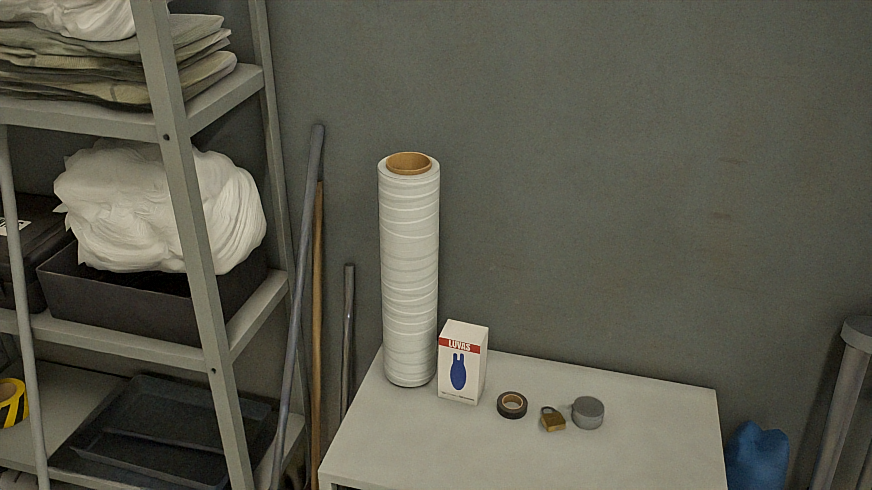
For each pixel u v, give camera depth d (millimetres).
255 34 1314
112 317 1375
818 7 1071
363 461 1288
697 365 1462
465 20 1215
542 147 1300
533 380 1483
